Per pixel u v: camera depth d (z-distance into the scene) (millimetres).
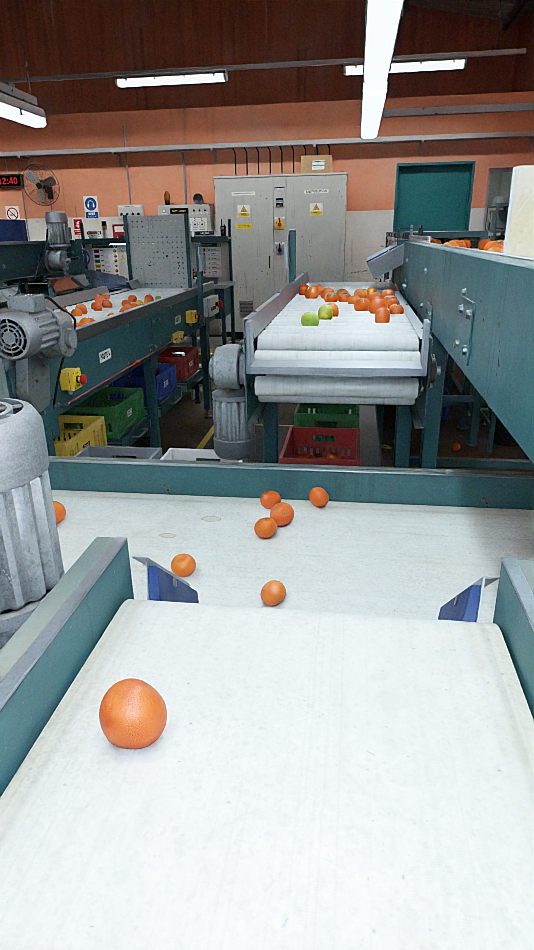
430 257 1832
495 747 484
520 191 1174
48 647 523
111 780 461
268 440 2032
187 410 4971
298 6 10649
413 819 426
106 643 617
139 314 3062
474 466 2896
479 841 410
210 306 4363
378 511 1636
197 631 633
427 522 1569
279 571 1355
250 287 7994
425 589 1276
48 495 608
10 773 469
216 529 1553
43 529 595
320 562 1388
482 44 10481
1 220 4155
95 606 619
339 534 1515
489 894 377
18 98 3606
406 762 472
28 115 3652
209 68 6589
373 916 367
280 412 4867
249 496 1737
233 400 1797
